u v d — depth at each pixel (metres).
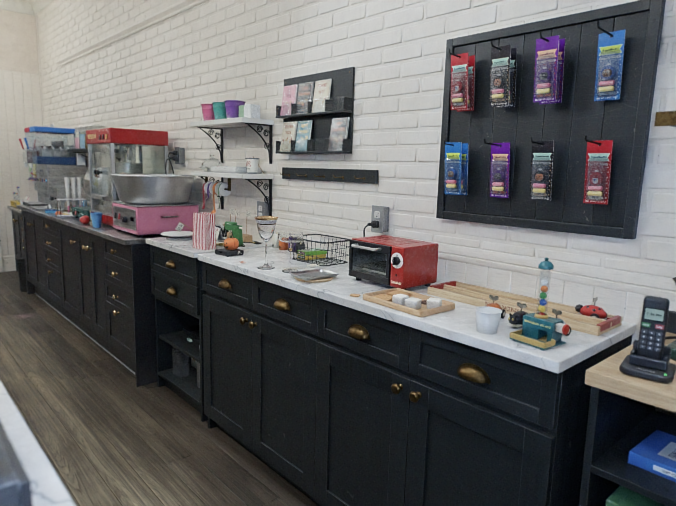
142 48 3.978
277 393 2.151
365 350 1.719
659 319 1.119
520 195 1.747
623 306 1.555
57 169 4.912
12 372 3.330
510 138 1.756
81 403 2.926
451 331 1.425
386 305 1.638
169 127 3.751
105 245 3.367
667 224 1.452
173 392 3.092
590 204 1.580
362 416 1.771
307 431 2.003
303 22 2.545
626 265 1.540
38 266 4.839
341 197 2.445
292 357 2.048
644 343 1.140
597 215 1.568
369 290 1.860
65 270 4.155
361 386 1.761
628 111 1.481
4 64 6.012
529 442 1.301
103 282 3.452
